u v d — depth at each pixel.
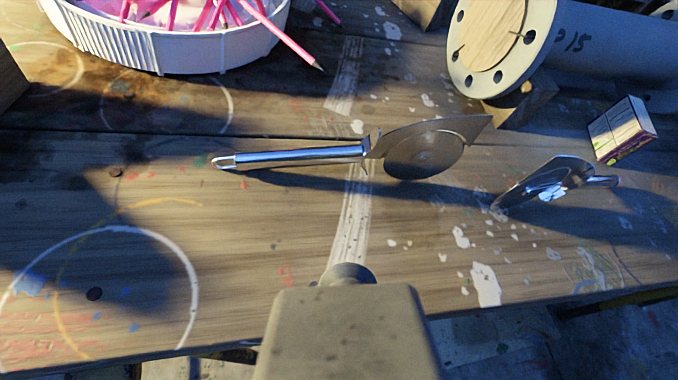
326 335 0.060
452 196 0.419
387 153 0.363
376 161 0.418
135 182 0.327
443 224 0.393
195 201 0.332
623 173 0.534
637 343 1.296
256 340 0.284
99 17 0.343
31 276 0.266
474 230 0.400
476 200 0.426
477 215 0.413
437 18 0.594
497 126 0.508
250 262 0.314
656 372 1.249
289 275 0.317
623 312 1.357
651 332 1.339
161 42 0.366
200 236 0.315
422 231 0.380
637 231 0.470
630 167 0.548
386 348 0.056
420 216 0.390
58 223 0.291
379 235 0.363
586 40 0.447
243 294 0.298
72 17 0.352
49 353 0.244
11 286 0.259
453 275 0.360
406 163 0.382
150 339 0.263
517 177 0.467
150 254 0.296
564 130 0.554
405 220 0.382
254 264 0.314
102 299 0.269
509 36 0.413
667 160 0.587
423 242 0.373
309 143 0.407
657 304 1.423
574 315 1.226
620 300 1.121
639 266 0.436
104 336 0.257
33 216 0.289
